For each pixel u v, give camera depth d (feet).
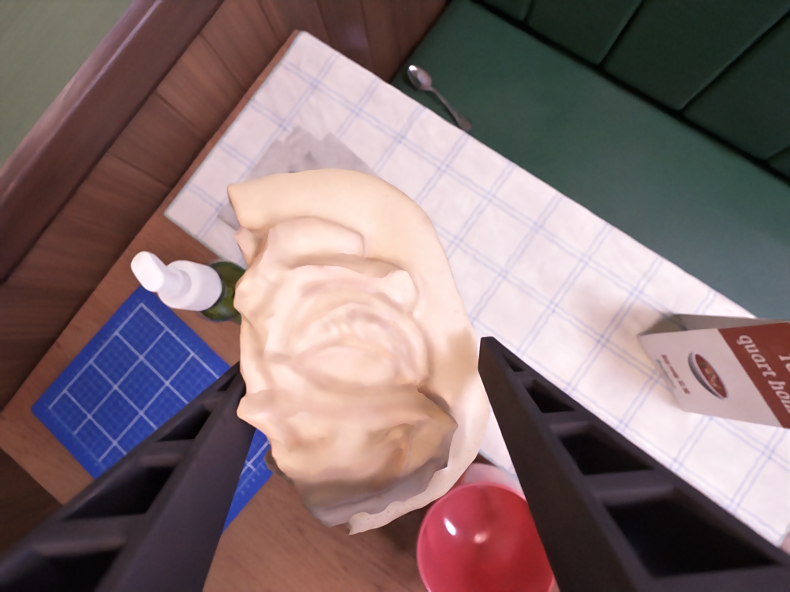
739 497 1.253
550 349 1.349
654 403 1.304
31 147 1.076
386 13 2.164
